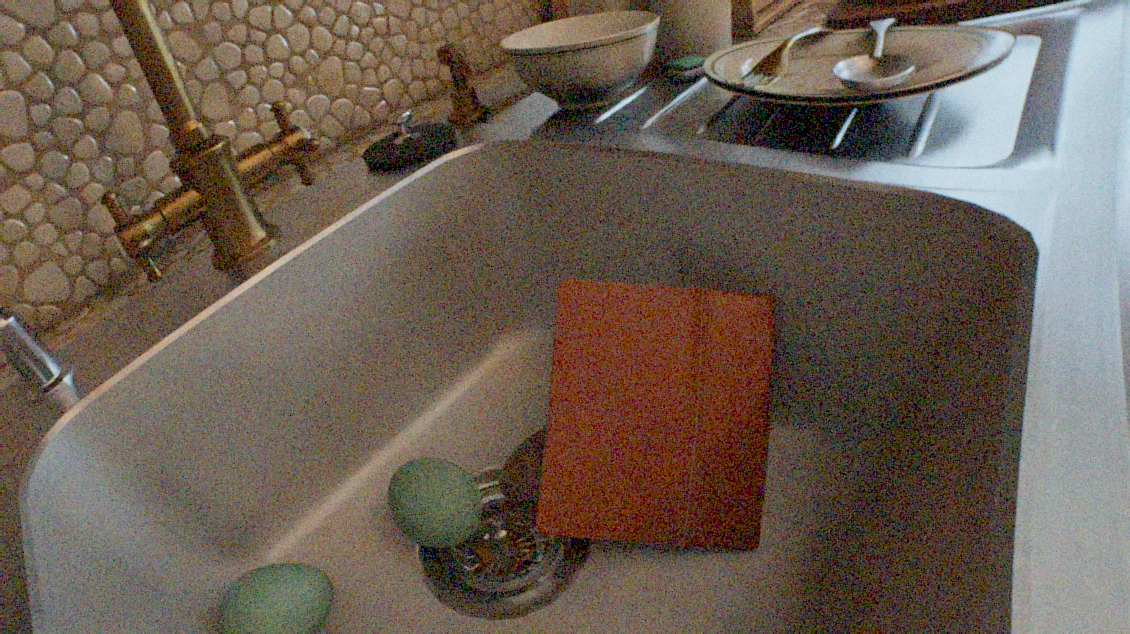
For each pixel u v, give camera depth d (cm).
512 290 47.5
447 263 43.5
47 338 37.1
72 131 35.9
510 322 48.9
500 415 43.3
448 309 44.7
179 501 32.2
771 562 27.0
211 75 42.2
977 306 19.1
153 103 39.6
